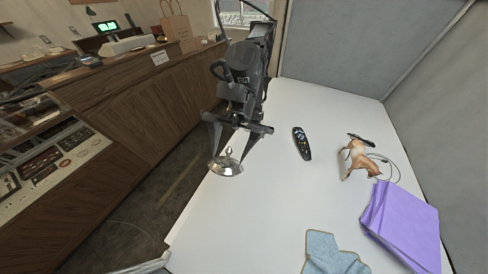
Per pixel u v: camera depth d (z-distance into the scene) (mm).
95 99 701
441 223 365
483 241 271
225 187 468
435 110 486
